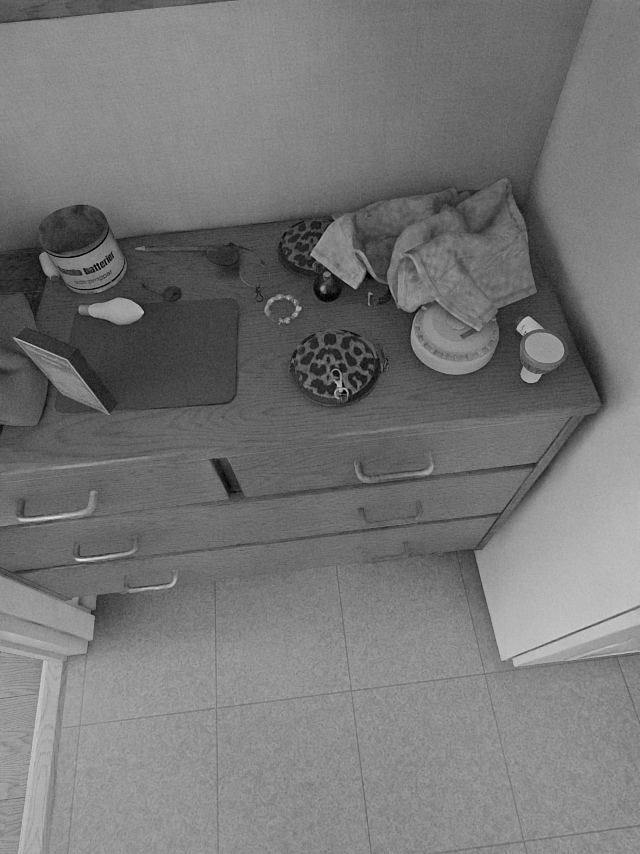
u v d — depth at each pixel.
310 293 0.722
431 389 0.642
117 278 0.740
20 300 0.704
